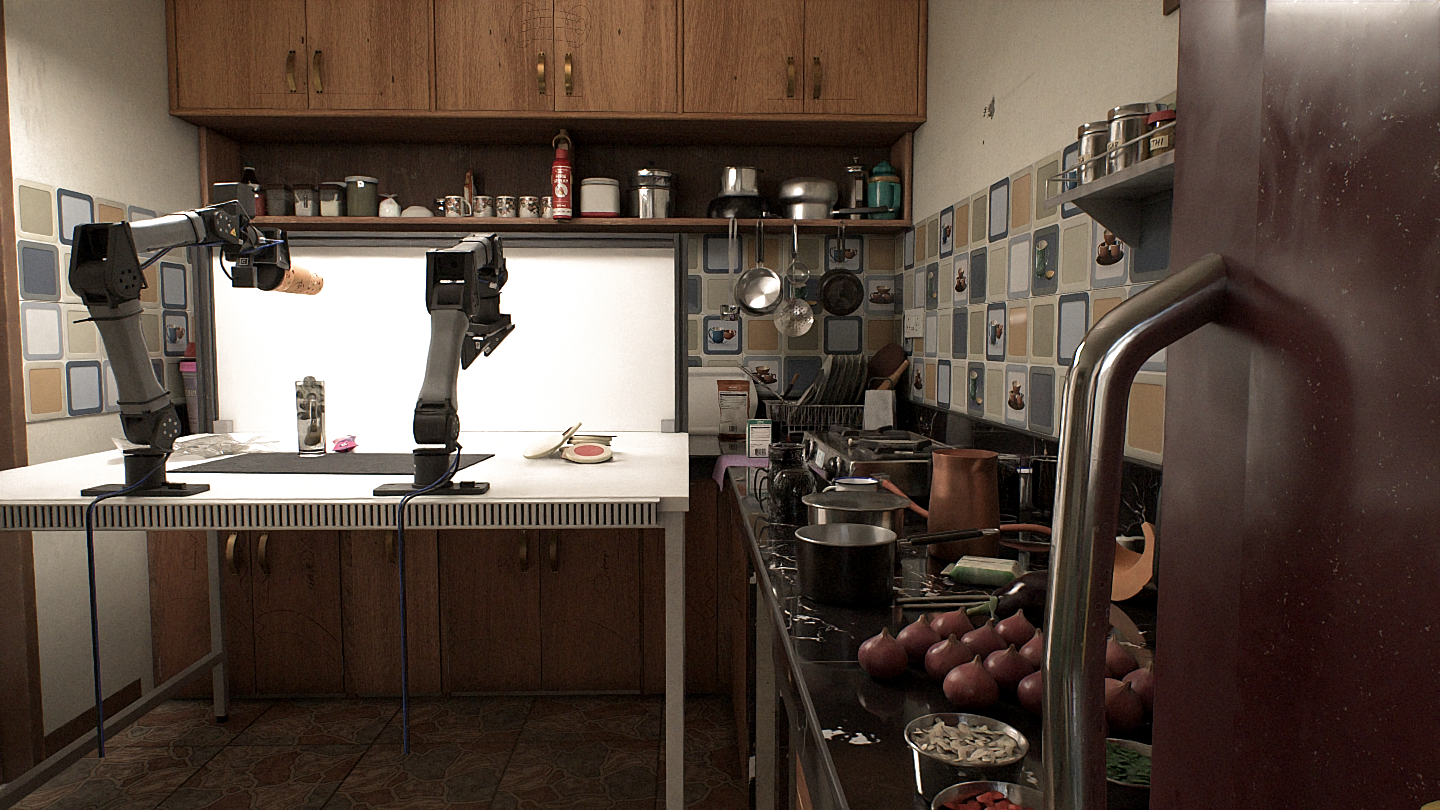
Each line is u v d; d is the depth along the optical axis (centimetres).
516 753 245.2
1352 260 24.4
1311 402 26.1
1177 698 34.4
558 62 292.6
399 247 259.7
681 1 291.8
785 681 104.4
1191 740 33.2
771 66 295.1
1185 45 34.0
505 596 280.9
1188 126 33.8
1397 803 22.6
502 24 291.0
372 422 263.2
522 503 150.8
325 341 261.0
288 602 278.6
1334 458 25.1
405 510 150.3
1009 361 219.7
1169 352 35.3
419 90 291.6
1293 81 27.0
